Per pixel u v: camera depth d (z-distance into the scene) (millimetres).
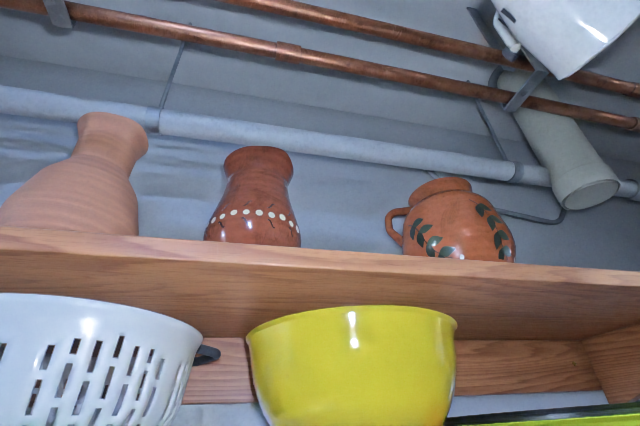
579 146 657
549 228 866
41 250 269
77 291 341
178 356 328
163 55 776
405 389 297
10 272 297
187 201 658
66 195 371
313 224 698
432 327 332
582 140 666
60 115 502
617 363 596
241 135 556
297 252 323
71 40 736
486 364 592
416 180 848
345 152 599
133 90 791
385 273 337
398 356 302
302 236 675
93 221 378
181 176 687
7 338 243
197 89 845
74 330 261
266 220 421
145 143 524
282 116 864
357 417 290
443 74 852
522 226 846
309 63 499
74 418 245
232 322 454
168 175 681
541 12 249
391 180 826
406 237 547
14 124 662
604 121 621
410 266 344
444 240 481
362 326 308
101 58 775
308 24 733
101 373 262
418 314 326
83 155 442
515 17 266
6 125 656
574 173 635
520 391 578
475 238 468
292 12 474
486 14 731
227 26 729
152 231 606
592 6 232
